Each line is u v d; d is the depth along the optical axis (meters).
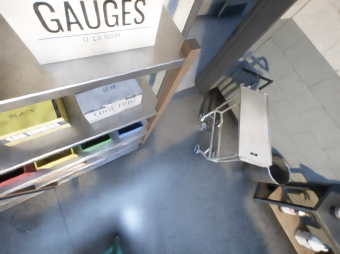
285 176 1.864
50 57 0.263
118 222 1.560
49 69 0.269
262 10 1.301
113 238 1.503
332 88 1.305
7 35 0.269
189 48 0.348
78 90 0.291
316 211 1.351
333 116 1.366
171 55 0.363
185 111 2.262
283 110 1.722
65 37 0.243
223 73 1.924
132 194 1.684
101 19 0.243
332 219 1.370
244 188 2.097
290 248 1.985
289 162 1.884
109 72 0.301
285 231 1.850
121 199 1.638
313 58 1.342
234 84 2.180
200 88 2.436
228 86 2.289
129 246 1.517
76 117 0.607
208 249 1.708
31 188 1.029
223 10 3.183
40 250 1.331
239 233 1.866
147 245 1.562
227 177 2.082
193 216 1.784
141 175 1.779
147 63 0.335
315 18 1.243
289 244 2.000
